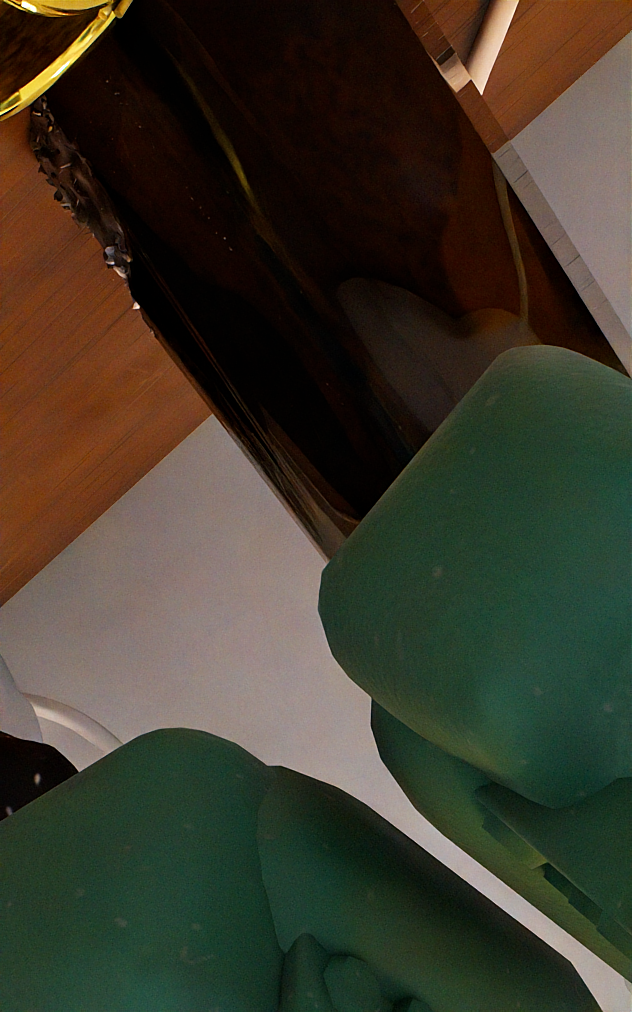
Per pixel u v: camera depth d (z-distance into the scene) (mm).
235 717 450
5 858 72
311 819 73
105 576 458
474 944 78
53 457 389
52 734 468
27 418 368
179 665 453
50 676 466
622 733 63
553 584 61
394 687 66
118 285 344
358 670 68
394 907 74
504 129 377
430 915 76
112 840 69
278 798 73
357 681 70
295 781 74
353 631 67
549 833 65
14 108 235
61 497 407
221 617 448
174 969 66
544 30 353
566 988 84
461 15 332
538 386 65
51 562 462
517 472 63
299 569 439
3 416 362
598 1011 87
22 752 299
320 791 74
